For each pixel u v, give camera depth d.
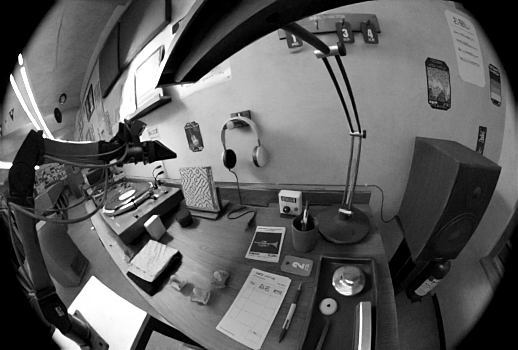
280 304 0.233
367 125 0.399
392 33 0.229
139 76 0.629
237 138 0.591
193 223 0.539
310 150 0.508
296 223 0.386
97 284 0.196
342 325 0.158
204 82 0.534
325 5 0.059
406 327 0.322
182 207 0.661
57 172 3.553
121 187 0.812
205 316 0.217
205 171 0.555
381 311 0.153
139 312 0.170
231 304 0.246
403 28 0.199
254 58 0.436
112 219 0.436
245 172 0.645
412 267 0.262
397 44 0.240
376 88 0.340
